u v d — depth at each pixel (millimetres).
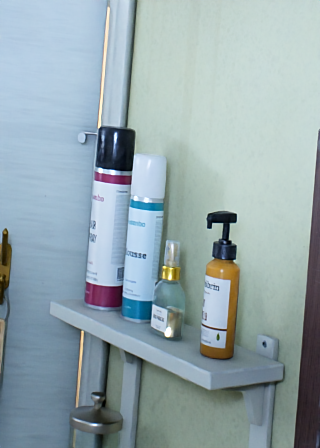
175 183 1542
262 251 1392
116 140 1505
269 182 1392
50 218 1682
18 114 1676
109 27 1683
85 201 1691
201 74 1516
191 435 1472
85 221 1691
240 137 1442
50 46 1686
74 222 1688
